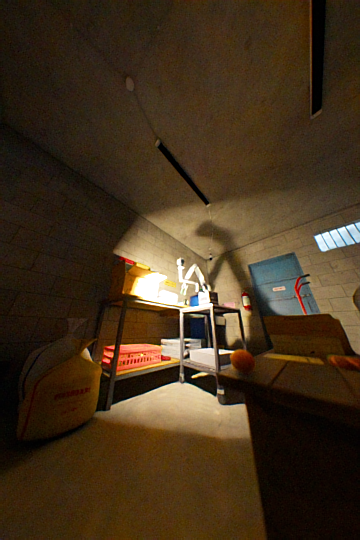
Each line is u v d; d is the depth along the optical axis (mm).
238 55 1065
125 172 1874
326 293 2208
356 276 2047
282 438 348
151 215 2576
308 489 300
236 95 1246
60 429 696
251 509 431
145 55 1061
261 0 886
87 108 1333
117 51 1057
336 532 265
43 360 951
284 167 1788
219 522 400
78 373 829
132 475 525
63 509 424
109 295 1575
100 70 1135
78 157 1717
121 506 433
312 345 699
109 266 1852
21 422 675
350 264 2125
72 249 1580
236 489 484
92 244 1766
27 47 1047
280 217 2575
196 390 1270
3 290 1124
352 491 266
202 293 1719
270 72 1133
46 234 1440
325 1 874
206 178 1932
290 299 2575
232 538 370
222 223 2742
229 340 3011
